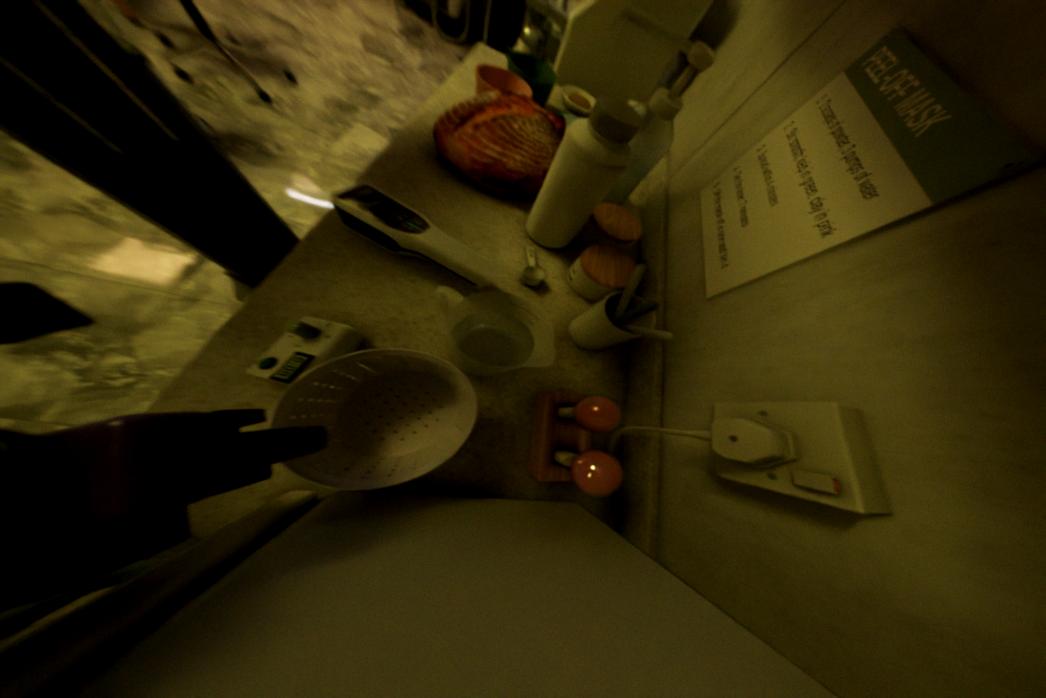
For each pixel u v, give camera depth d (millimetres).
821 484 155
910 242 188
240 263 699
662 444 323
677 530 266
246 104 1256
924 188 188
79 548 88
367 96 1540
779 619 179
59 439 85
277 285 284
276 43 1437
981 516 129
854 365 191
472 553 162
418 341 317
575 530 221
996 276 150
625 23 559
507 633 107
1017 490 124
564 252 458
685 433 243
